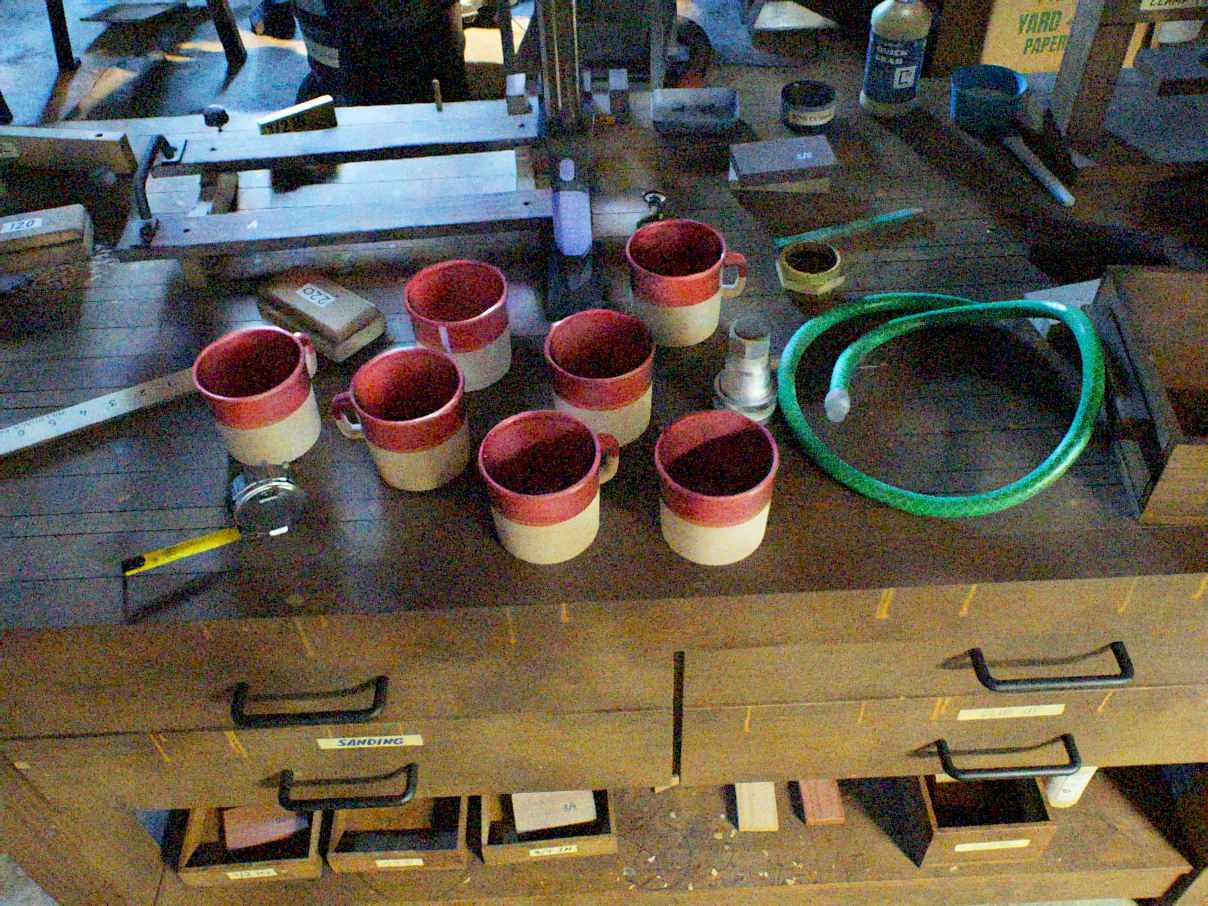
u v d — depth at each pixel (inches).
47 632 30.90
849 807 55.45
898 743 41.56
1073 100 43.59
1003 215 42.89
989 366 36.81
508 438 31.59
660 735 40.56
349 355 38.31
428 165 47.23
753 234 42.69
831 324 38.22
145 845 52.80
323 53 111.12
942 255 41.25
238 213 41.56
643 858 54.03
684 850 54.23
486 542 32.30
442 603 30.80
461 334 34.85
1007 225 42.44
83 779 41.71
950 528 31.97
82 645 31.42
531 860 54.07
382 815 55.86
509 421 31.30
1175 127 45.21
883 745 41.64
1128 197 43.44
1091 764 43.28
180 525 33.25
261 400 32.56
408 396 34.84
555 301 38.66
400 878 53.81
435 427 31.92
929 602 31.12
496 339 35.87
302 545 32.50
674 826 55.12
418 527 32.81
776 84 121.67
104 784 42.05
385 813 55.93
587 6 108.55
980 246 41.56
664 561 31.53
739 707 39.28
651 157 46.96
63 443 35.97
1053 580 30.54
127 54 133.36
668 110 49.64
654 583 30.99
